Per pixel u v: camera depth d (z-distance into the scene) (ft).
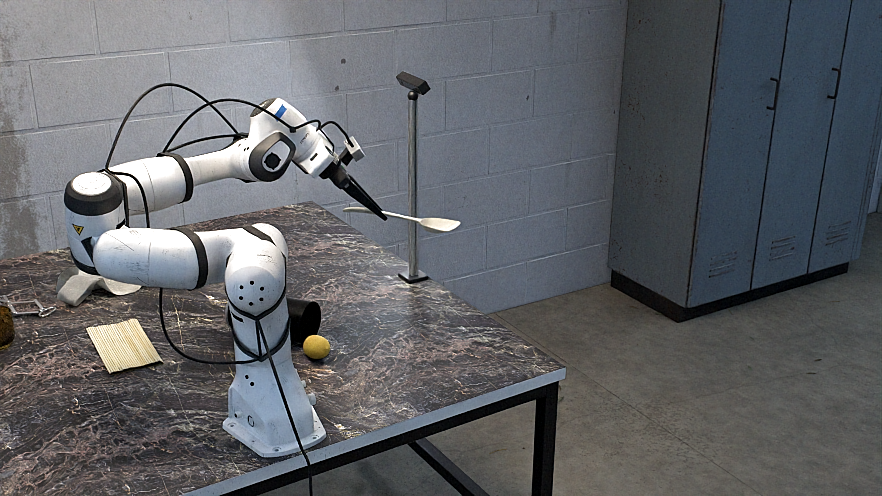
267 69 10.824
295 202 11.536
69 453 6.381
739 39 12.029
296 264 9.175
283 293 6.224
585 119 13.378
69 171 10.096
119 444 6.475
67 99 9.859
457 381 7.244
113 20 9.840
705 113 12.277
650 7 12.743
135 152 10.376
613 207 14.110
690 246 12.938
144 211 6.746
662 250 13.409
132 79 10.116
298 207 10.566
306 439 6.482
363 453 6.700
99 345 7.642
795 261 14.028
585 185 13.767
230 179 11.018
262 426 6.400
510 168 12.994
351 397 7.027
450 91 12.123
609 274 14.589
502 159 12.879
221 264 6.395
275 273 6.079
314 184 11.577
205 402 6.952
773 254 13.704
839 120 13.501
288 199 11.469
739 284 13.561
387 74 11.601
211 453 6.386
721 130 12.389
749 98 12.458
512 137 12.847
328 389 7.125
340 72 11.284
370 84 11.530
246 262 6.036
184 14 10.172
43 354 7.572
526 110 12.815
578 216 13.890
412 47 11.658
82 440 6.516
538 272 13.846
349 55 11.271
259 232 6.411
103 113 10.081
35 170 9.924
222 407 6.894
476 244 13.119
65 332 7.903
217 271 6.402
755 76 12.383
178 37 10.217
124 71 10.050
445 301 8.478
